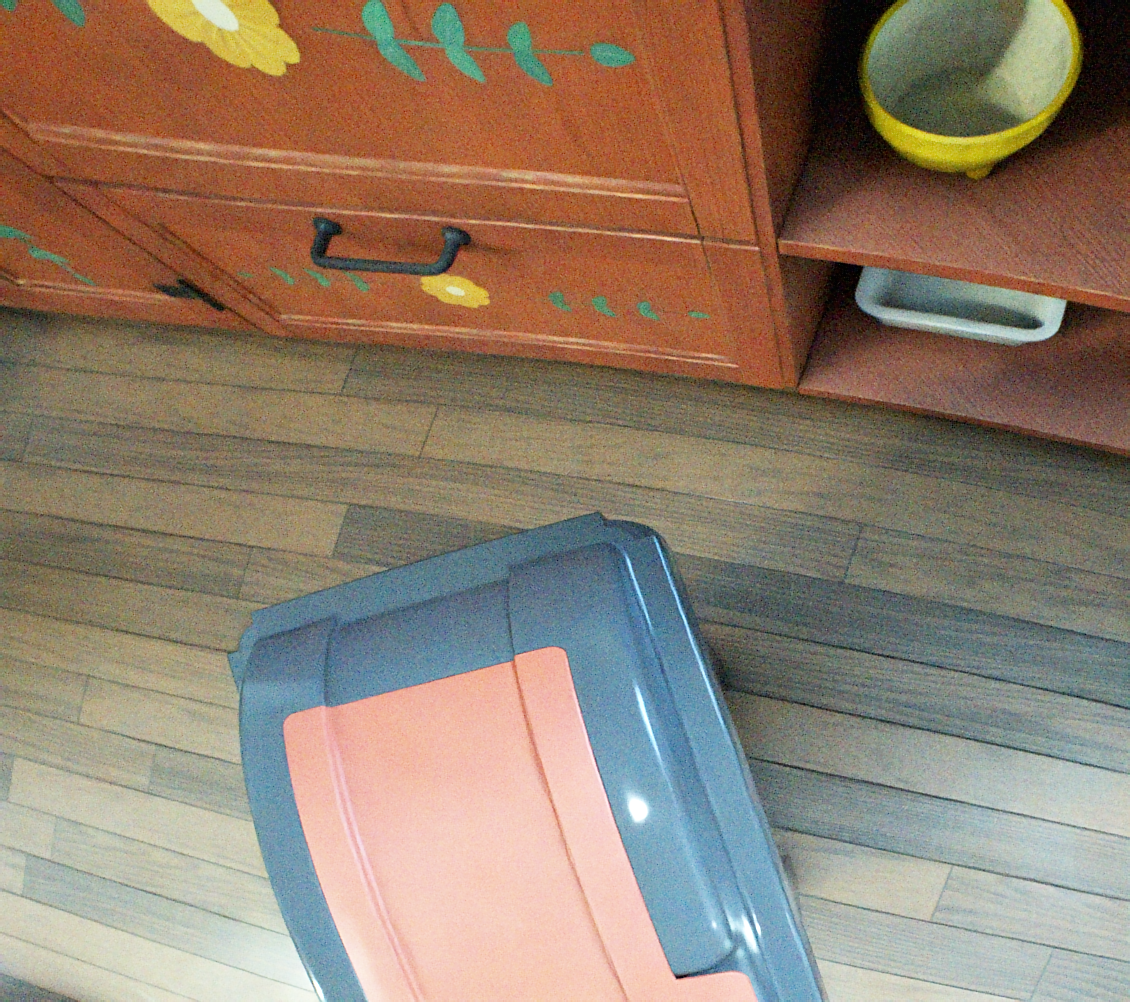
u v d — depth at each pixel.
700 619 0.883
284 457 0.915
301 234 0.569
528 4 0.334
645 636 0.432
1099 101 0.455
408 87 0.399
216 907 0.992
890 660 0.865
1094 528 0.825
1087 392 0.716
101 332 0.926
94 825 1.003
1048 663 0.847
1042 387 0.721
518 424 0.880
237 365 0.910
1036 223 0.469
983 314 0.713
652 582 0.443
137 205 0.562
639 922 0.398
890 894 0.893
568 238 0.525
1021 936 0.882
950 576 0.848
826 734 0.882
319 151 0.469
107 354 0.928
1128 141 0.456
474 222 0.520
